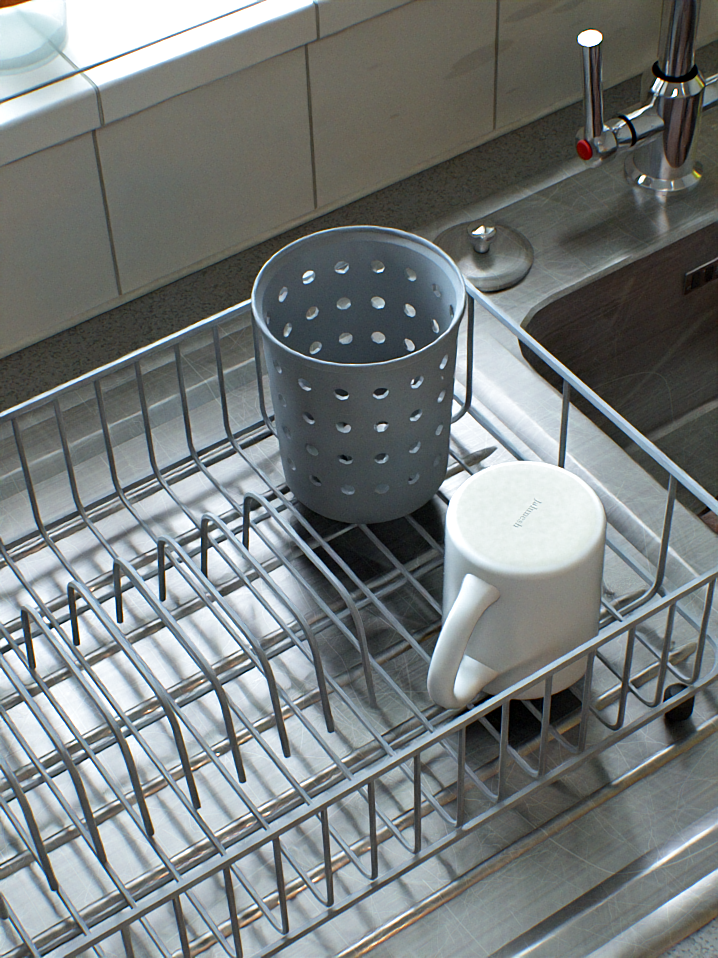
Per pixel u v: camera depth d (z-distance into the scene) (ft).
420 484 3.269
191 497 3.461
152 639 3.228
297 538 2.980
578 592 2.869
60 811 2.986
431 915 2.837
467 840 2.928
